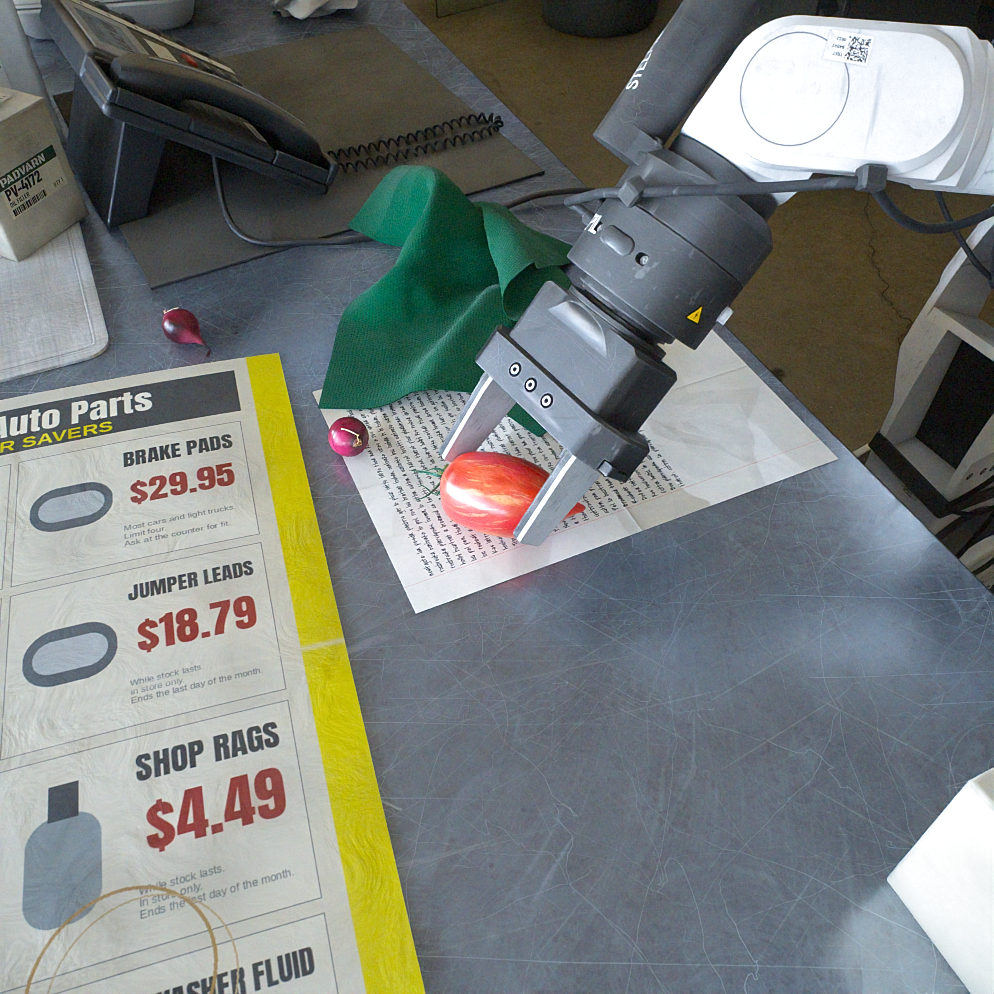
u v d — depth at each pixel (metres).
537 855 0.435
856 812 0.447
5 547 0.555
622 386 0.479
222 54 1.048
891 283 2.426
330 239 0.776
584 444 0.482
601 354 0.484
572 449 0.484
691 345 0.489
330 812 0.447
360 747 0.471
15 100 0.735
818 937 0.409
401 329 0.702
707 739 0.473
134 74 0.691
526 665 0.504
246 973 0.397
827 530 0.566
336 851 0.434
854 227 2.608
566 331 0.500
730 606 0.529
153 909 0.414
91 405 0.640
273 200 0.828
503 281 0.683
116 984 0.393
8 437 0.619
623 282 0.464
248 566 0.547
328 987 0.394
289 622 0.521
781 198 0.468
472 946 0.408
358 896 0.420
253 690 0.490
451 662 0.506
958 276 0.883
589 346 0.490
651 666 0.503
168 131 0.713
